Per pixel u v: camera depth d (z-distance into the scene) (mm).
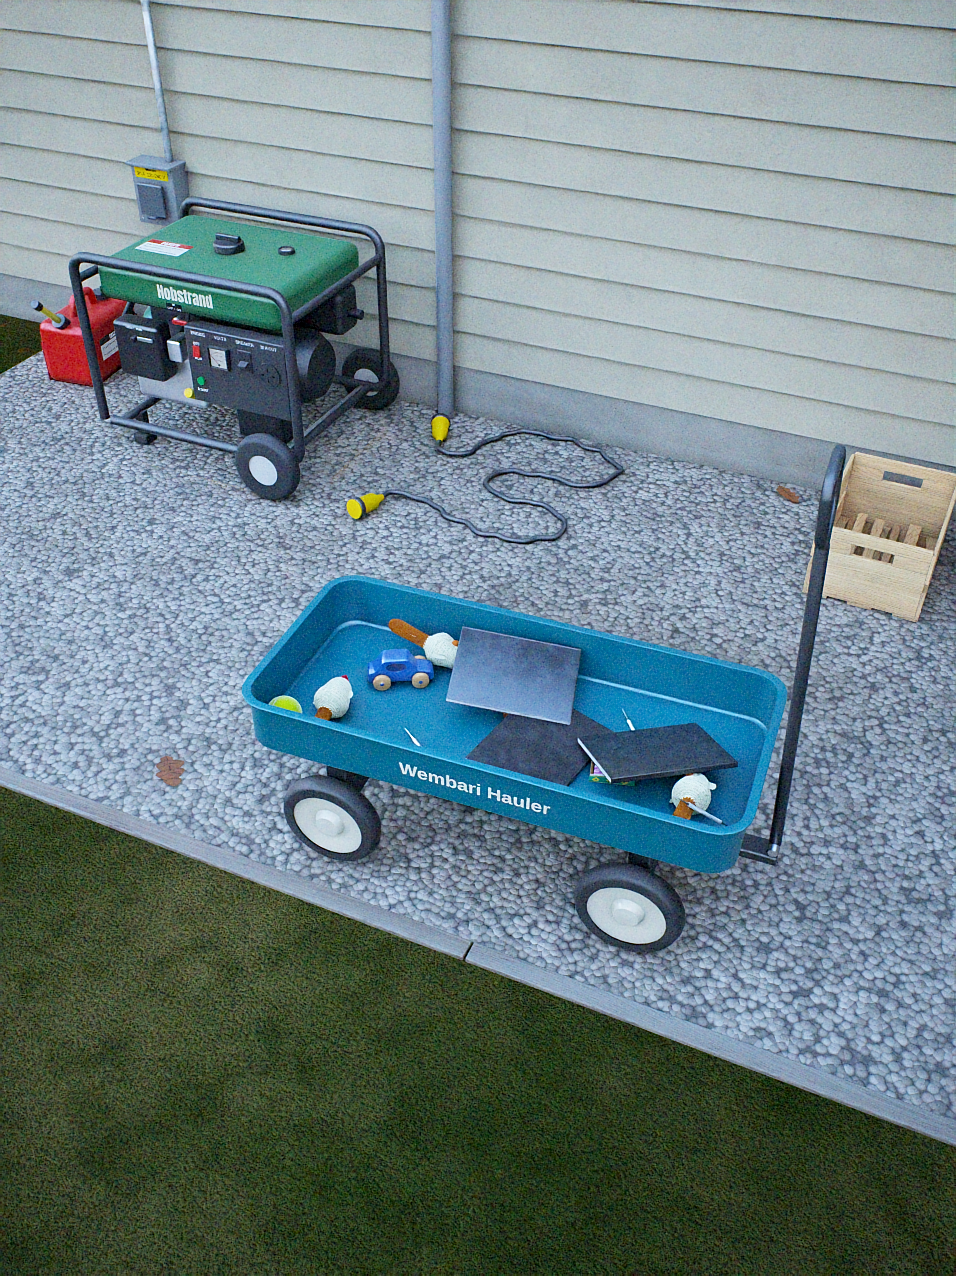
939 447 3100
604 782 2028
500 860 2234
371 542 3086
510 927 2111
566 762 2049
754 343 3141
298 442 3142
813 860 2241
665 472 3384
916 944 2089
